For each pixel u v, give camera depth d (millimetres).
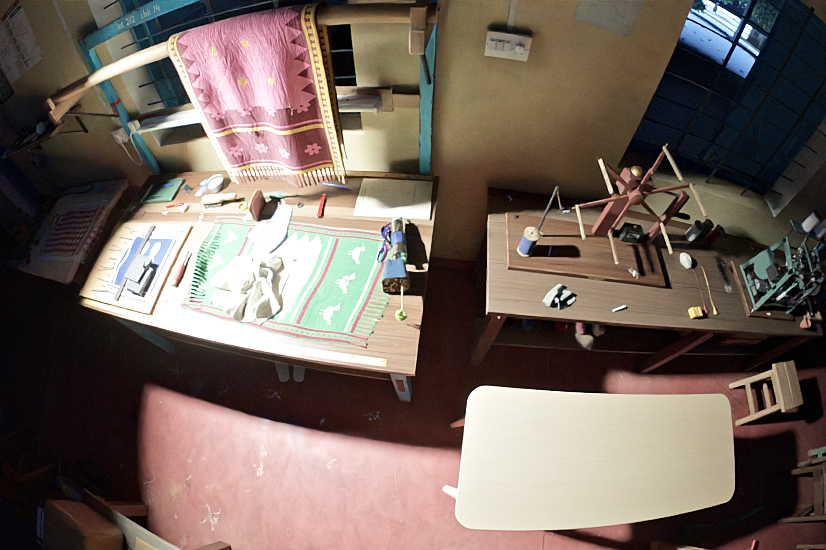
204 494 1327
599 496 823
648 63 826
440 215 1686
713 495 773
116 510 963
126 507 1041
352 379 1730
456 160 1364
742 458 1420
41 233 1254
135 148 1221
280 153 973
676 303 1176
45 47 599
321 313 1051
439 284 2041
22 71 629
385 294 1094
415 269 1147
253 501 1351
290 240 1196
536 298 1172
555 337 1671
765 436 1470
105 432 1387
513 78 999
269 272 1085
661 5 635
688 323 1130
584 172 1316
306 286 1095
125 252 1118
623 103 991
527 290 1187
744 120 1036
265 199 1306
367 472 1486
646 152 1330
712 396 969
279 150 962
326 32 672
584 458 889
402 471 1498
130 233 1191
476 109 1133
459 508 820
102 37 676
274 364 1725
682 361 1797
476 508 820
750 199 1268
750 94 909
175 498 1281
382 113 1185
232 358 1744
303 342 1000
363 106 1053
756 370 1735
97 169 1415
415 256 1174
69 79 816
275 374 1717
